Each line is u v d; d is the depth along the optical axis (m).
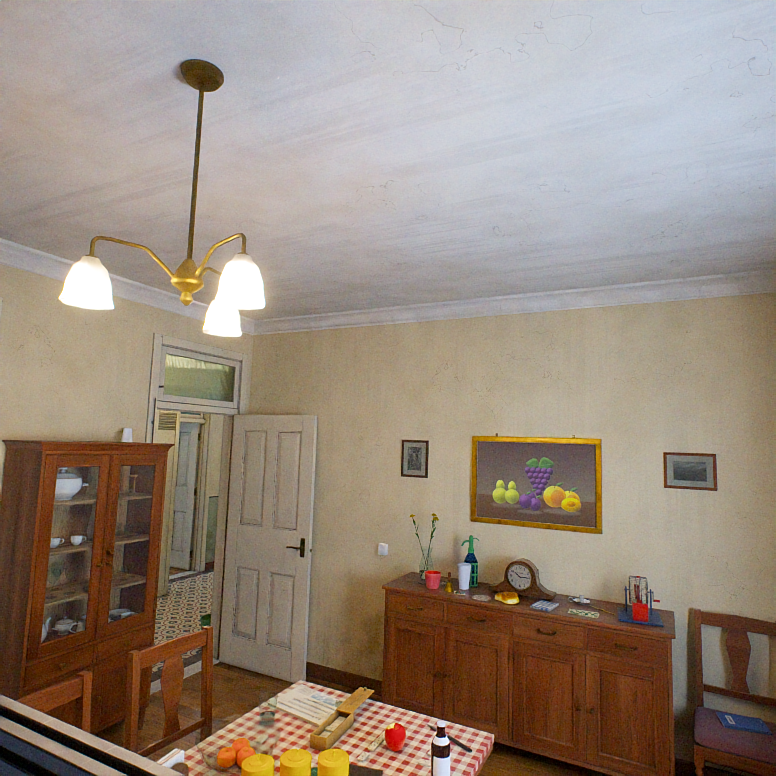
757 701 2.873
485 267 3.186
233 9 1.329
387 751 1.912
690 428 3.251
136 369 3.824
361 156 1.993
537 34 1.378
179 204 2.455
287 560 4.251
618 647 2.853
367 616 4.093
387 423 4.194
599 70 1.502
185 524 7.587
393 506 4.094
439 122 1.768
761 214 2.368
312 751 1.897
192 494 7.588
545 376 3.679
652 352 3.391
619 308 3.509
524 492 3.651
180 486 7.718
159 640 4.899
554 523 3.541
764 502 3.045
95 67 1.555
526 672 3.091
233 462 4.614
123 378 3.730
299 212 2.500
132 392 3.791
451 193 2.263
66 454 3.021
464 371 3.950
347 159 2.017
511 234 2.679
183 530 7.609
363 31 1.387
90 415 3.510
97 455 3.163
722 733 2.678
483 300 3.842
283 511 4.326
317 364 4.559
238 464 4.587
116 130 1.874
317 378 4.544
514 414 3.748
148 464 3.472
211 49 1.468
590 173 2.063
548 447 3.611
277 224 2.647
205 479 7.578
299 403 4.601
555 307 3.685
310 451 4.264
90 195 2.391
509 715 3.100
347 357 4.429
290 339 4.720
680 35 1.366
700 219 2.438
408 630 3.435
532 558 3.588
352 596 4.170
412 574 3.858
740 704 2.995
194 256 3.155
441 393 4.015
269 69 1.540
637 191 2.194
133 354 3.805
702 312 3.289
